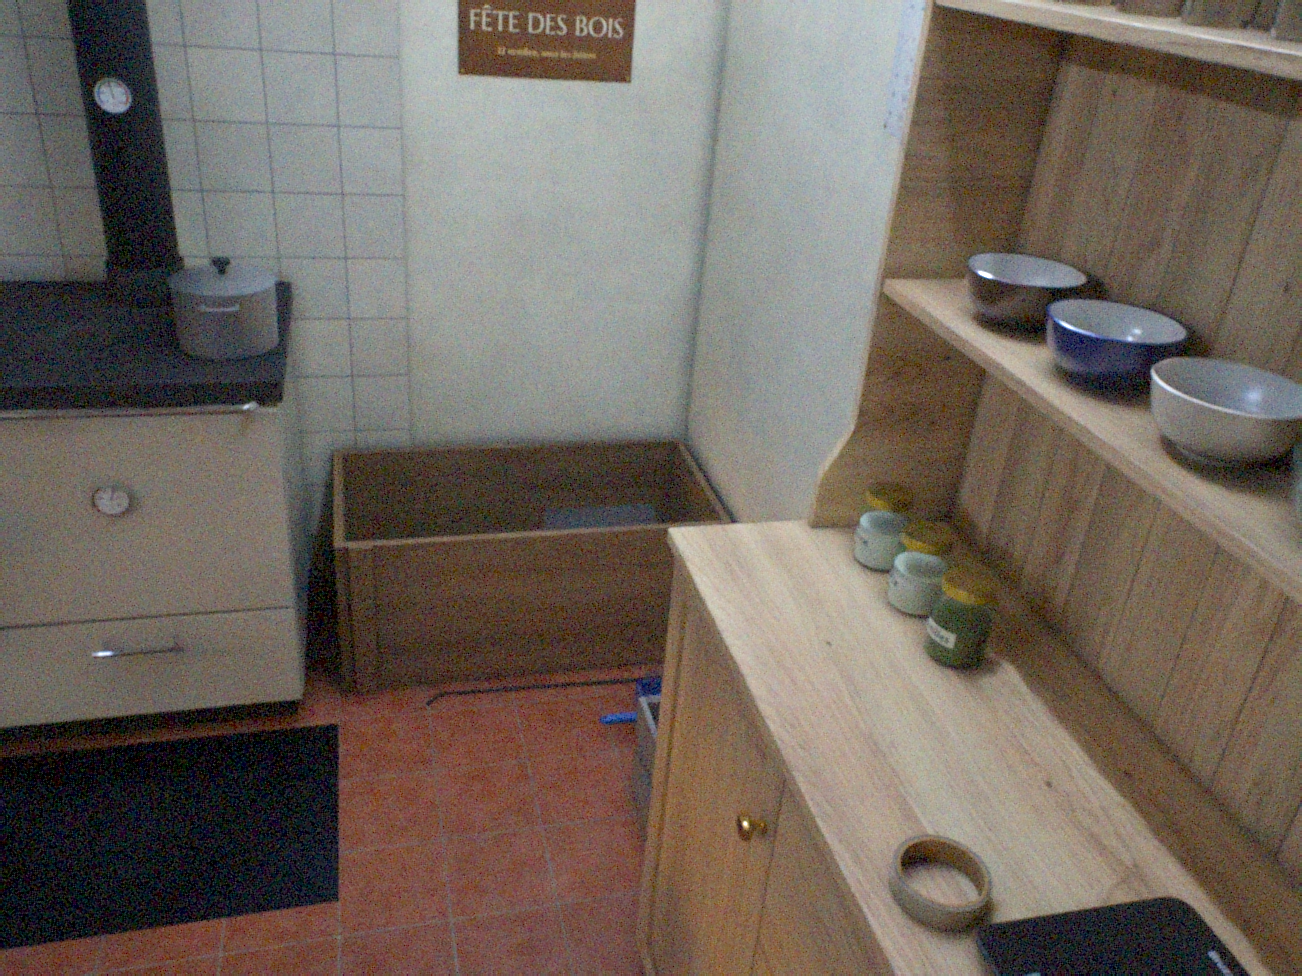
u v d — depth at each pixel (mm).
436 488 2925
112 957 1936
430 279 2699
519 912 2083
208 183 2464
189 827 2204
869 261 1926
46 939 1957
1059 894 1034
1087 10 1092
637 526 2603
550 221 2704
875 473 1592
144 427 2055
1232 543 890
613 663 2762
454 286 2721
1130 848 1094
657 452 3039
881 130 1861
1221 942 977
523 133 2590
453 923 2050
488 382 2862
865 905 1003
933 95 1346
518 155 2611
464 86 2510
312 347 2695
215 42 2339
